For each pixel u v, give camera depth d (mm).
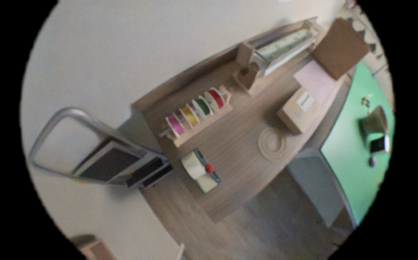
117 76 315
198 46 430
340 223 812
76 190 446
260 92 528
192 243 944
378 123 403
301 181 944
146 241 634
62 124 260
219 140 460
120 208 695
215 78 556
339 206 769
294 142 446
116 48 249
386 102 660
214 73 566
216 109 432
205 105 397
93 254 226
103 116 385
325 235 798
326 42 488
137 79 378
